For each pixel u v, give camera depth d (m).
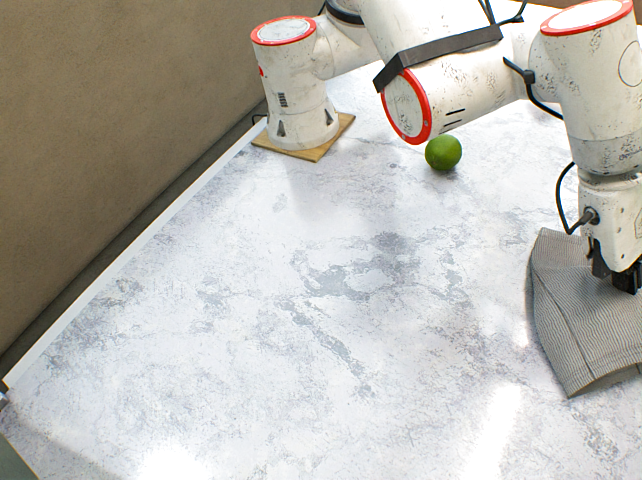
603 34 0.292
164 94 1.881
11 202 1.432
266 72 0.740
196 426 0.513
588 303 0.472
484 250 0.627
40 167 1.492
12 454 1.072
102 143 1.693
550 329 0.491
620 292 0.469
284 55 0.701
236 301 0.631
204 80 2.057
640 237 0.399
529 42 0.363
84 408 0.546
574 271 0.516
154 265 0.701
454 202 0.698
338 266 0.647
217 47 2.053
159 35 1.747
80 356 0.602
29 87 1.357
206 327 0.608
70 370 0.588
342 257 0.657
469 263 0.616
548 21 0.343
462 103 0.376
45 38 1.343
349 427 0.489
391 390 0.511
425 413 0.486
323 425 0.495
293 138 0.816
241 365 0.562
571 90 0.337
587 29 0.294
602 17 0.294
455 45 0.368
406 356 0.538
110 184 1.791
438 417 0.481
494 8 1.185
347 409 0.504
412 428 0.477
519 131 0.795
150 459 0.491
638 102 0.319
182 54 1.888
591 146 0.356
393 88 0.398
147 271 0.695
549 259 0.589
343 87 0.982
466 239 0.645
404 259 0.638
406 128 0.410
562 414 0.456
